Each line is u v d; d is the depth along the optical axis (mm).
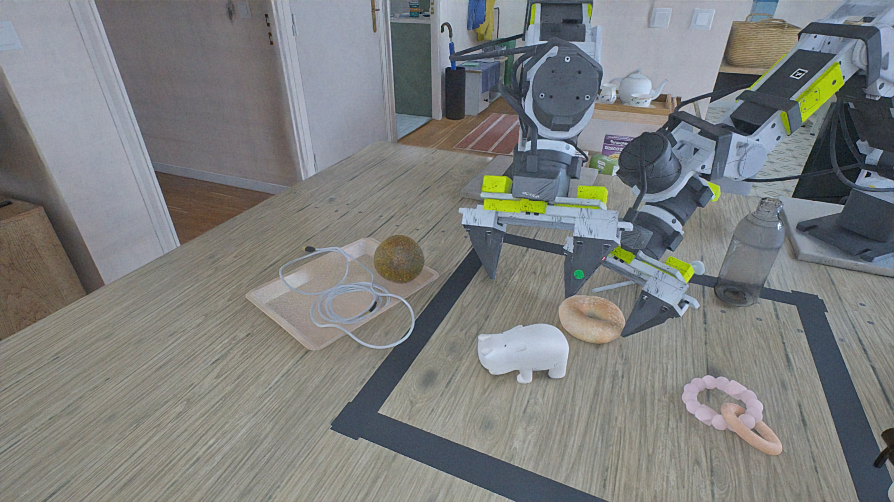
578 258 497
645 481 430
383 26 3382
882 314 642
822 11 4410
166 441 466
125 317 633
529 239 821
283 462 446
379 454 453
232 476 433
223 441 466
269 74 2632
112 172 1799
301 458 450
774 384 532
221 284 701
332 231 846
